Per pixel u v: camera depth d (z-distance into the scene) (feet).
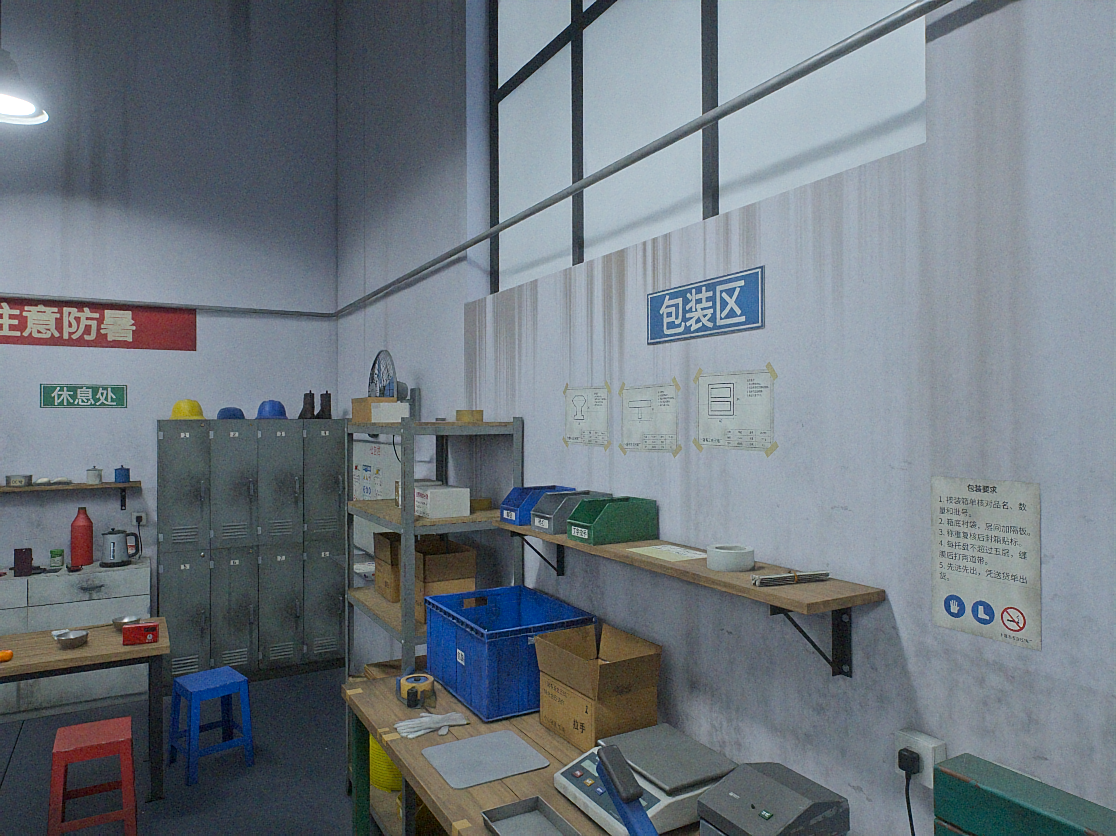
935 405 4.991
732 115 7.366
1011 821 3.144
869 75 6.002
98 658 11.256
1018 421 4.525
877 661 5.379
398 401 14.961
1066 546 4.293
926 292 5.047
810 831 4.917
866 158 6.027
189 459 16.279
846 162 6.195
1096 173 4.159
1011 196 4.560
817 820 4.950
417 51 13.962
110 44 16.935
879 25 5.112
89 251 16.703
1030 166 4.464
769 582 5.445
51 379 16.339
